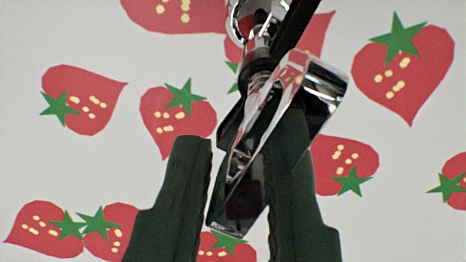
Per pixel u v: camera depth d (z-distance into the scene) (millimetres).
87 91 272
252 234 329
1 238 342
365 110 271
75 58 261
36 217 329
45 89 273
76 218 328
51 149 296
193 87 268
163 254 85
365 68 256
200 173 110
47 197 318
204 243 336
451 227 316
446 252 329
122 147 293
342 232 324
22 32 254
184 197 101
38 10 247
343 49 251
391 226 318
